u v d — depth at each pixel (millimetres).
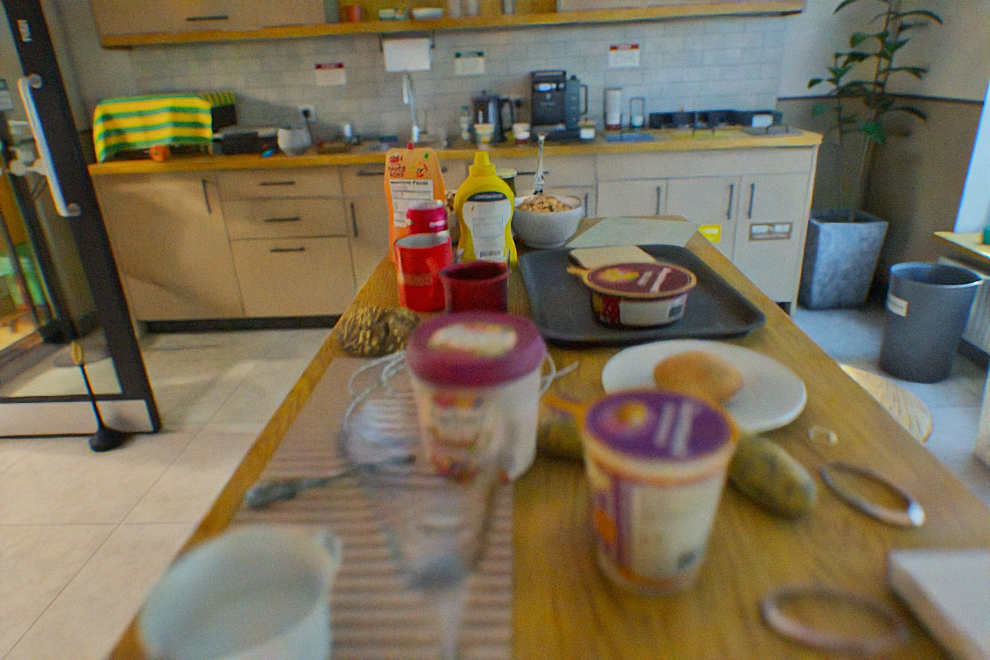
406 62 3194
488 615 395
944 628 353
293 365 2991
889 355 2621
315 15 3052
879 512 460
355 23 3059
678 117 3278
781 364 651
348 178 3018
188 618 373
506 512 484
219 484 2147
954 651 346
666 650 369
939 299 2412
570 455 538
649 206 3019
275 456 570
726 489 502
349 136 3258
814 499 455
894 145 3238
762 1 2962
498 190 988
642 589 409
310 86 3402
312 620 340
